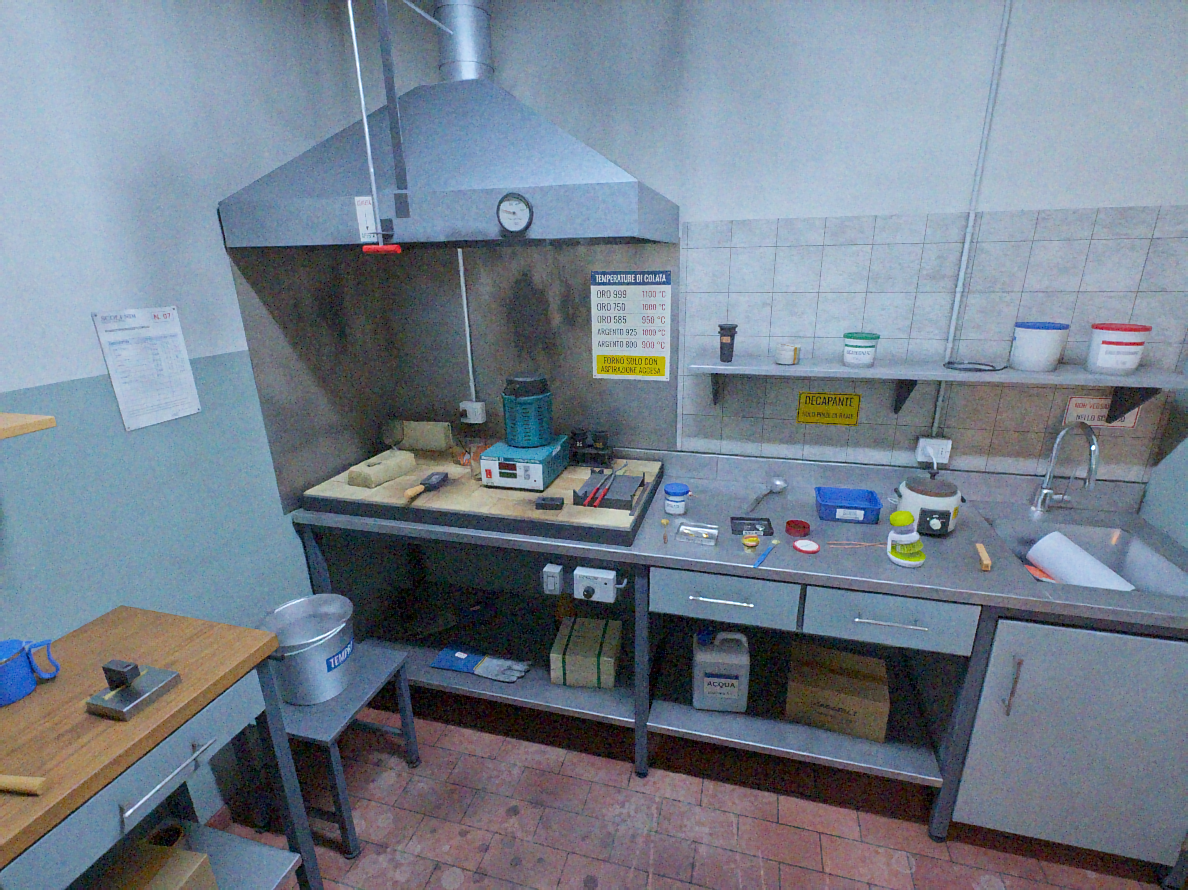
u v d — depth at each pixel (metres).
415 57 2.026
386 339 2.405
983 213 1.728
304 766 2.013
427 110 1.614
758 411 2.090
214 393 1.669
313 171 1.591
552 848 1.717
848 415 2.009
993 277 1.772
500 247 2.153
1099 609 1.371
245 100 1.703
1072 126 1.617
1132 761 1.475
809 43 1.716
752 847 1.710
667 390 2.156
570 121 1.958
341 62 2.066
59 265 1.281
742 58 1.772
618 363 2.171
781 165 1.835
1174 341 1.703
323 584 2.064
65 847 0.931
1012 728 1.532
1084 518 1.824
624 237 2.012
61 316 1.291
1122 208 1.639
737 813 1.816
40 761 0.984
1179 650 1.362
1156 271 1.663
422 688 2.374
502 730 2.154
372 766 2.008
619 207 1.339
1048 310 1.761
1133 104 1.570
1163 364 1.728
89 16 1.305
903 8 1.634
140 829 1.543
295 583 2.019
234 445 1.745
